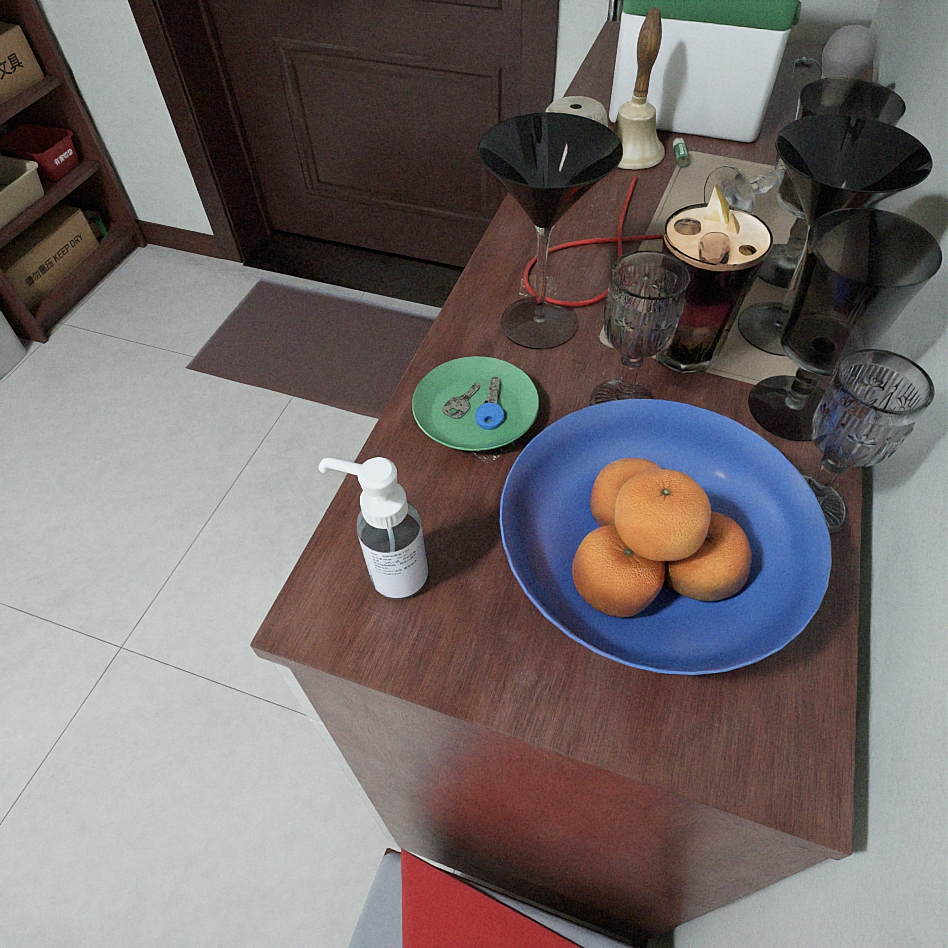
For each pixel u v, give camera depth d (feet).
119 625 4.938
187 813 4.190
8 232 6.158
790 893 1.794
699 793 1.409
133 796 4.254
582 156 1.901
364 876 3.972
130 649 4.828
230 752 4.398
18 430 6.066
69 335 6.795
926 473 1.637
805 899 1.688
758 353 2.155
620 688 1.541
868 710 1.612
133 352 6.630
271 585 5.103
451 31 5.495
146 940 3.810
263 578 5.139
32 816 4.199
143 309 7.006
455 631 1.630
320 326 6.777
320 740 4.431
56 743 4.455
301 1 5.707
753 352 2.158
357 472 1.392
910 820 1.298
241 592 5.074
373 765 2.252
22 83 6.037
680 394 2.066
